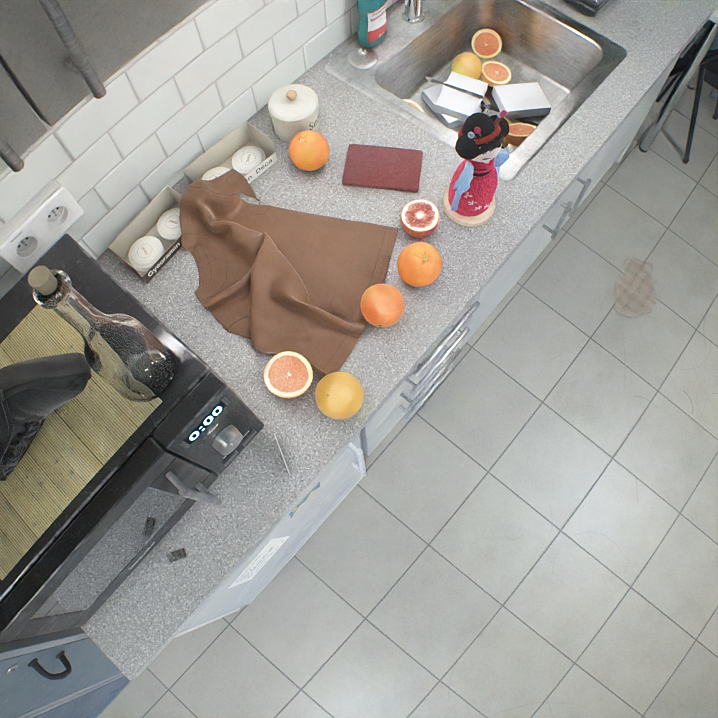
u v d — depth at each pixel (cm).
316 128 113.4
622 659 160.0
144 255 105.3
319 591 171.4
